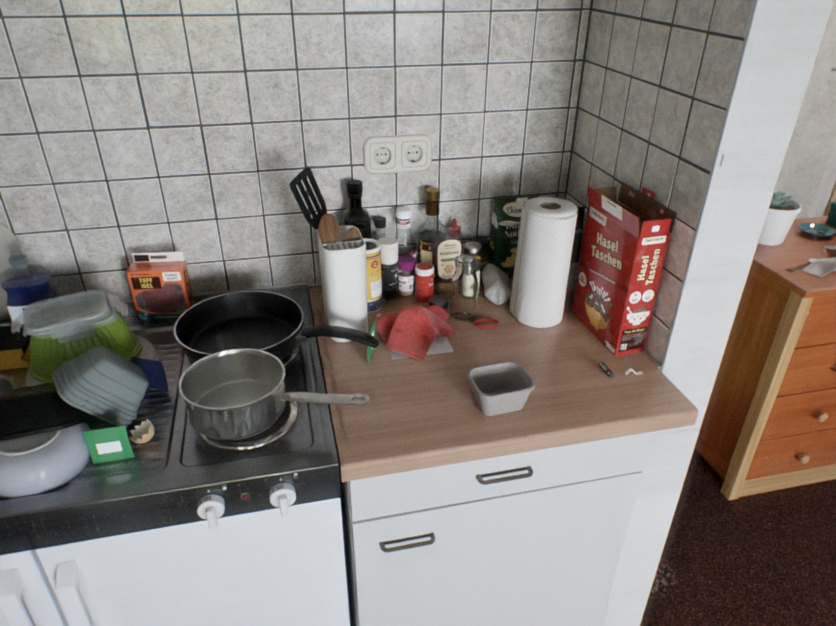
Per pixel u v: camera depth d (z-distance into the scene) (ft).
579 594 4.418
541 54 4.449
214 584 3.487
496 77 4.458
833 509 6.852
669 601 5.878
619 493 3.951
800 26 3.035
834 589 6.005
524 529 3.917
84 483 3.141
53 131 3.998
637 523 4.760
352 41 4.126
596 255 4.163
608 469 3.814
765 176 3.428
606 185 4.427
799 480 7.093
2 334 4.043
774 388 6.170
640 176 4.009
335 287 4.004
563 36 4.421
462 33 4.257
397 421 3.544
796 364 6.080
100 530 3.095
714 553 6.344
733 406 6.794
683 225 3.640
